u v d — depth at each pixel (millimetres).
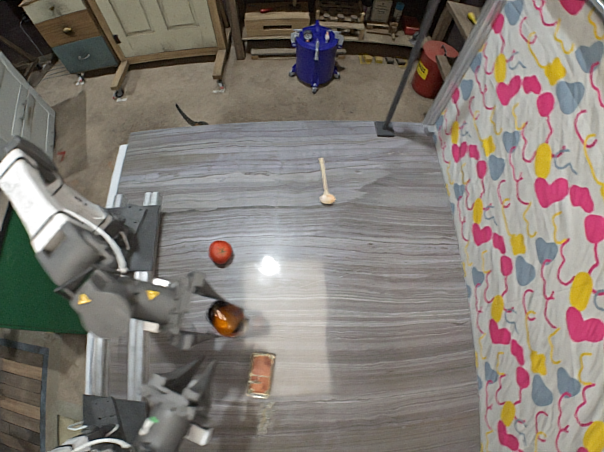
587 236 391
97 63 2106
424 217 866
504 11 511
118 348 726
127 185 889
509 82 552
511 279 601
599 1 263
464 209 803
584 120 373
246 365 724
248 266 810
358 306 778
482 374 692
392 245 836
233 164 915
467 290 793
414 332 756
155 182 893
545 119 465
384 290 793
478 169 720
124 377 701
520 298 568
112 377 698
